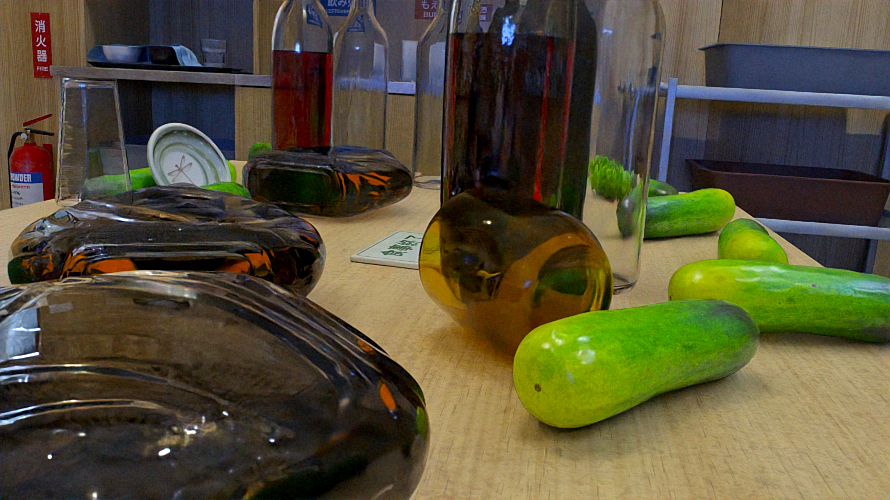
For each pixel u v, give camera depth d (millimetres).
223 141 2602
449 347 391
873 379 375
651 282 547
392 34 2516
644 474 271
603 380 281
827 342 430
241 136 2125
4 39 2777
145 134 2684
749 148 2422
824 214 2025
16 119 2838
